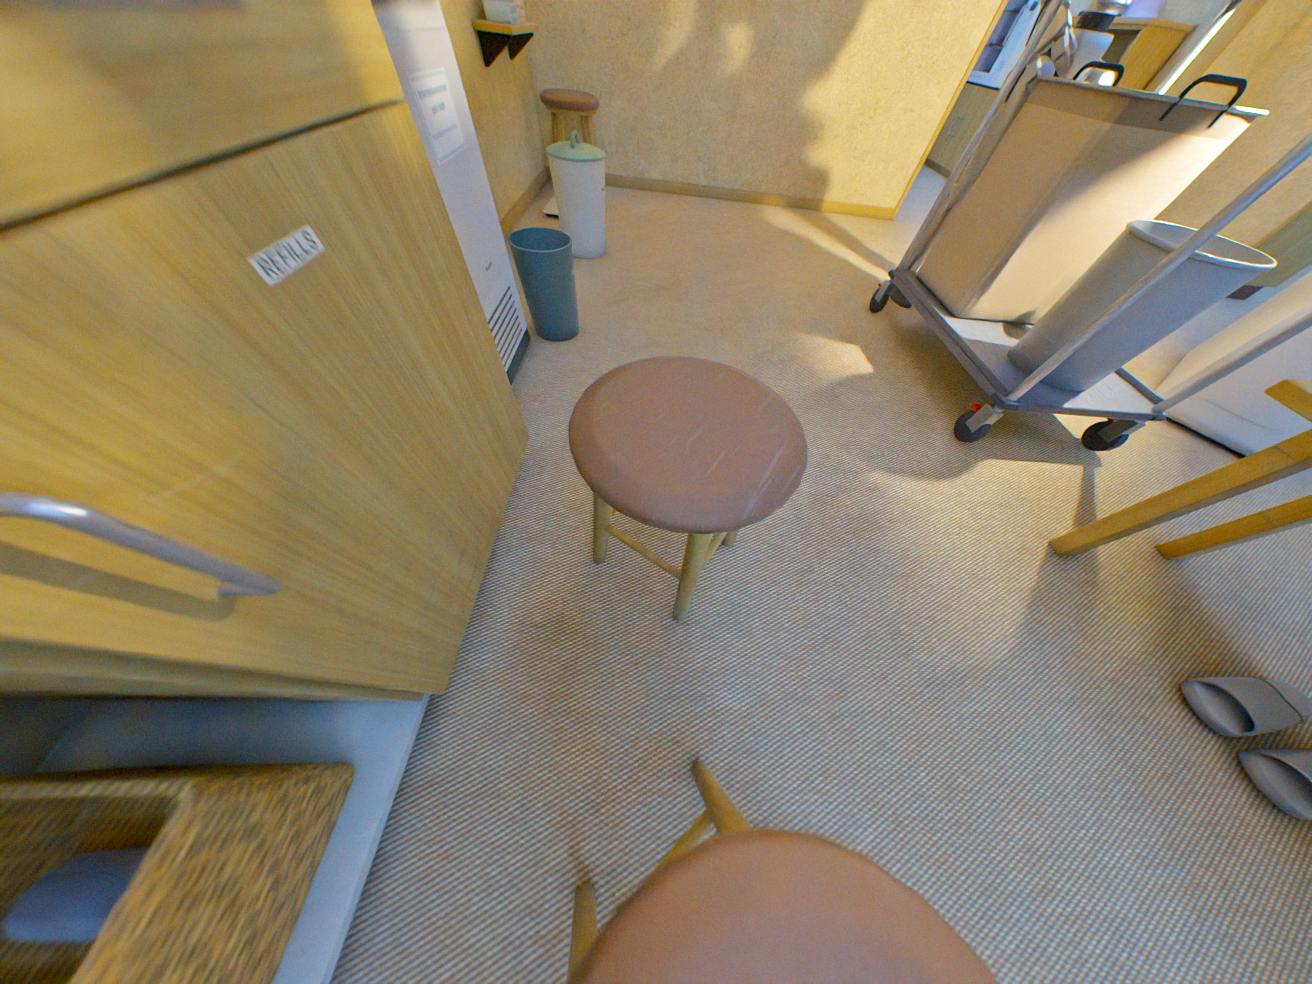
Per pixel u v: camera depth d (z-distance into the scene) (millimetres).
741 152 2075
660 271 1549
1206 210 1937
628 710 571
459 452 505
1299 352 964
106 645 178
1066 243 976
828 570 756
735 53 1767
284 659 269
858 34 1717
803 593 719
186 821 262
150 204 186
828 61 1788
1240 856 534
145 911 242
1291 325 750
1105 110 790
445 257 448
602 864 467
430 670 462
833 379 1182
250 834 309
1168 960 463
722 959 177
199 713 452
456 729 536
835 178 2174
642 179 2176
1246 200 559
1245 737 636
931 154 3468
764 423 420
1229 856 533
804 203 2275
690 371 467
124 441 181
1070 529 889
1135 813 554
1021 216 958
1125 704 650
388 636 380
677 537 769
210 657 222
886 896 201
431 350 429
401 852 456
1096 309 833
